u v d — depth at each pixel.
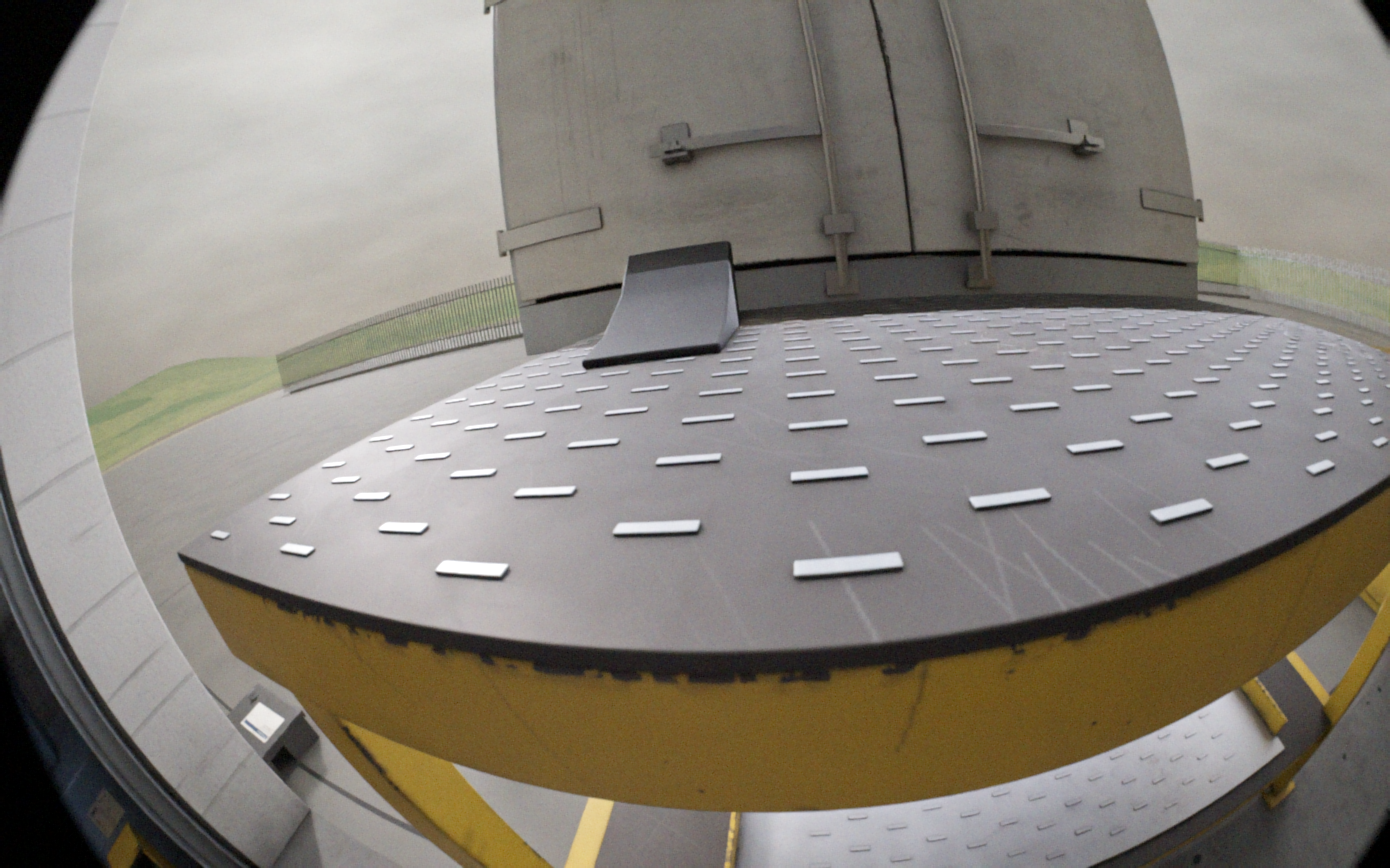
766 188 0.952
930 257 0.988
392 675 0.094
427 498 0.153
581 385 0.318
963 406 0.177
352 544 0.121
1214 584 0.062
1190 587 0.062
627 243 1.022
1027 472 0.117
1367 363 0.138
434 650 0.086
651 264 0.505
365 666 0.095
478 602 0.092
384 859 0.435
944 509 0.107
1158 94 0.689
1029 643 0.069
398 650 0.088
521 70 0.885
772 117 0.895
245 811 0.314
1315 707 0.200
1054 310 0.449
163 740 0.215
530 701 0.086
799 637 0.075
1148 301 0.556
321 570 0.105
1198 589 0.062
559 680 0.082
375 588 0.097
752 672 0.075
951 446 0.142
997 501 0.104
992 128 0.812
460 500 0.148
